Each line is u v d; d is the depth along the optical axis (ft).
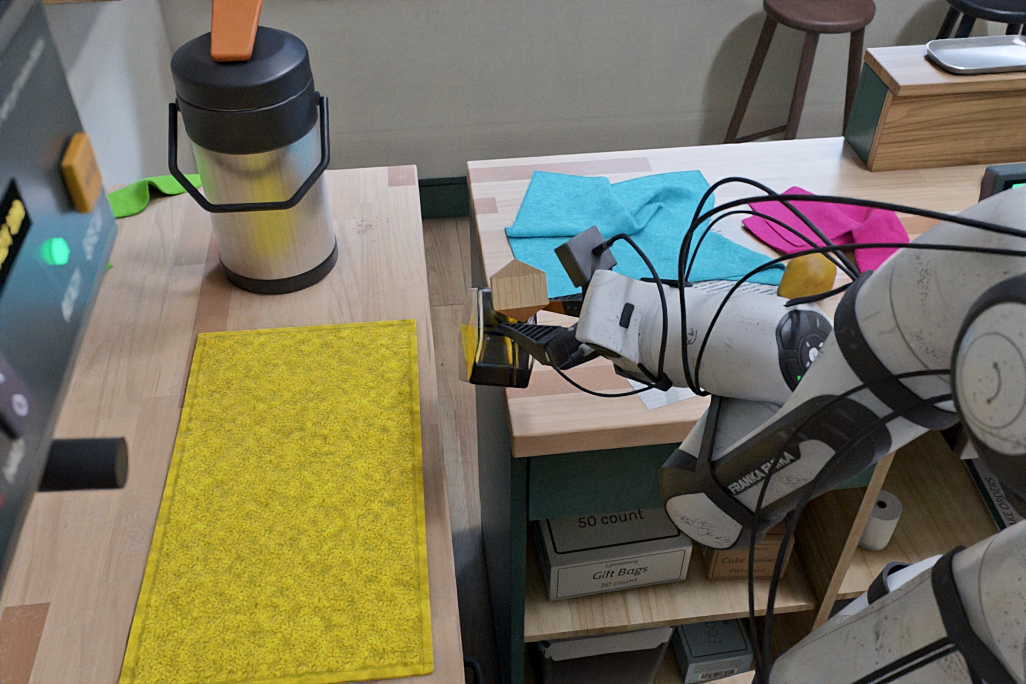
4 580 0.985
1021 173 4.113
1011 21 7.911
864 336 1.969
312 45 8.515
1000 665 1.615
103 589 3.037
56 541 3.175
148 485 3.355
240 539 3.166
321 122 3.791
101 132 6.250
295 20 8.345
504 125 9.297
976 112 4.738
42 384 1.119
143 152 7.204
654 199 4.642
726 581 4.903
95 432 3.543
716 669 5.549
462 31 8.605
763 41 8.361
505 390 3.721
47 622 2.948
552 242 4.426
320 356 3.835
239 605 2.978
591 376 3.772
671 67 9.109
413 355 3.841
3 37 1.096
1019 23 7.938
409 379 3.737
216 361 3.812
